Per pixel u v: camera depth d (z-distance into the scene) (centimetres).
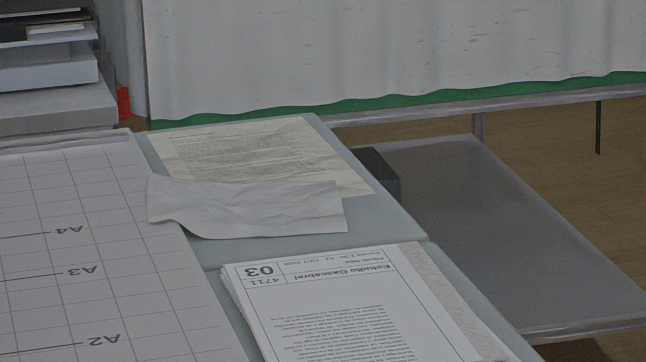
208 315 146.3
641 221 460.1
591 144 530.1
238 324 149.4
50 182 184.4
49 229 169.5
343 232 171.4
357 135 549.7
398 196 401.6
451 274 159.1
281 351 141.2
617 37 320.7
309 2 301.5
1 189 182.7
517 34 314.8
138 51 300.7
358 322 146.5
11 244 165.7
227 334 142.1
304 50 304.3
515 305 350.8
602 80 323.6
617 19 319.4
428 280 155.4
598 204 474.9
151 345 140.5
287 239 170.1
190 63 301.5
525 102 322.4
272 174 190.8
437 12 309.7
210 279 160.2
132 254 161.7
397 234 170.2
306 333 144.6
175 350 139.3
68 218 172.6
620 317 343.9
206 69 302.8
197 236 172.0
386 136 547.3
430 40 309.8
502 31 312.9
